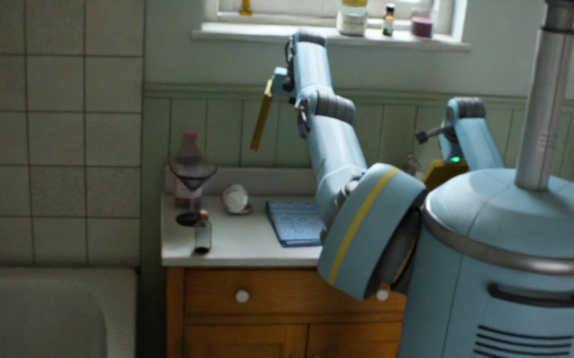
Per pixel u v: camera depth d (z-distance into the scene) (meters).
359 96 2.276
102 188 2.271
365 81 2.291
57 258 2.331
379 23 2.325
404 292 1.318
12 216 2.259
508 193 1.204
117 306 2.183
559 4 1.140
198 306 2.054
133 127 2.218
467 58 2.314
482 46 2.308
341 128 1.577
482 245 1.123
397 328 2.181
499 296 1.097
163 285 2.419
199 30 2.145
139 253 2.369
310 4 2.290
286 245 2.062
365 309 2.141
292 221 2.174
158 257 2.381
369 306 2.140
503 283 1.121
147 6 2.107
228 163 2.303
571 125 2.441
